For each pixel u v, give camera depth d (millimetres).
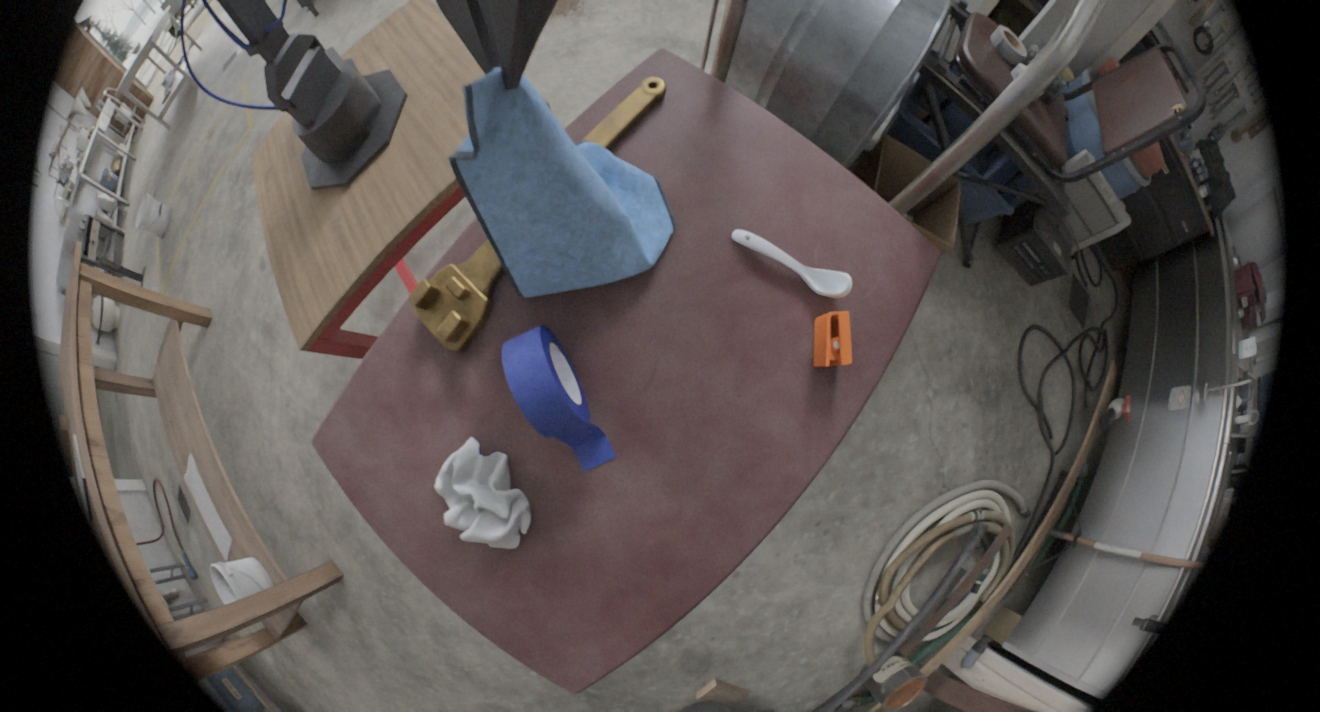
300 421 845
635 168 396
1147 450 418
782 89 739
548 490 310
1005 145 667
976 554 727
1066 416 851
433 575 269
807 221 391
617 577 283
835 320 349
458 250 378
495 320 357
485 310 345
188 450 540
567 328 357
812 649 672
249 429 803
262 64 1399
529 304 363
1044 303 995
